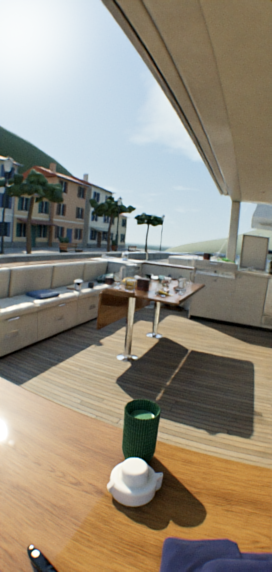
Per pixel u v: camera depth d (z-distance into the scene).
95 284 4.215
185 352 3.034
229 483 0.316
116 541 0.225
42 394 1.908
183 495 0.296
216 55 0.941
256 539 0.226
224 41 0.836
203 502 0.285
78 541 0.219
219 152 2.284
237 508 0.273
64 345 2.898
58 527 0.232
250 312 4.077
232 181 3.256
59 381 2.135
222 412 1.891
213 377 2.460
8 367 2.229
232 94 1.258
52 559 0.192
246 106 1.360
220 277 4.180
